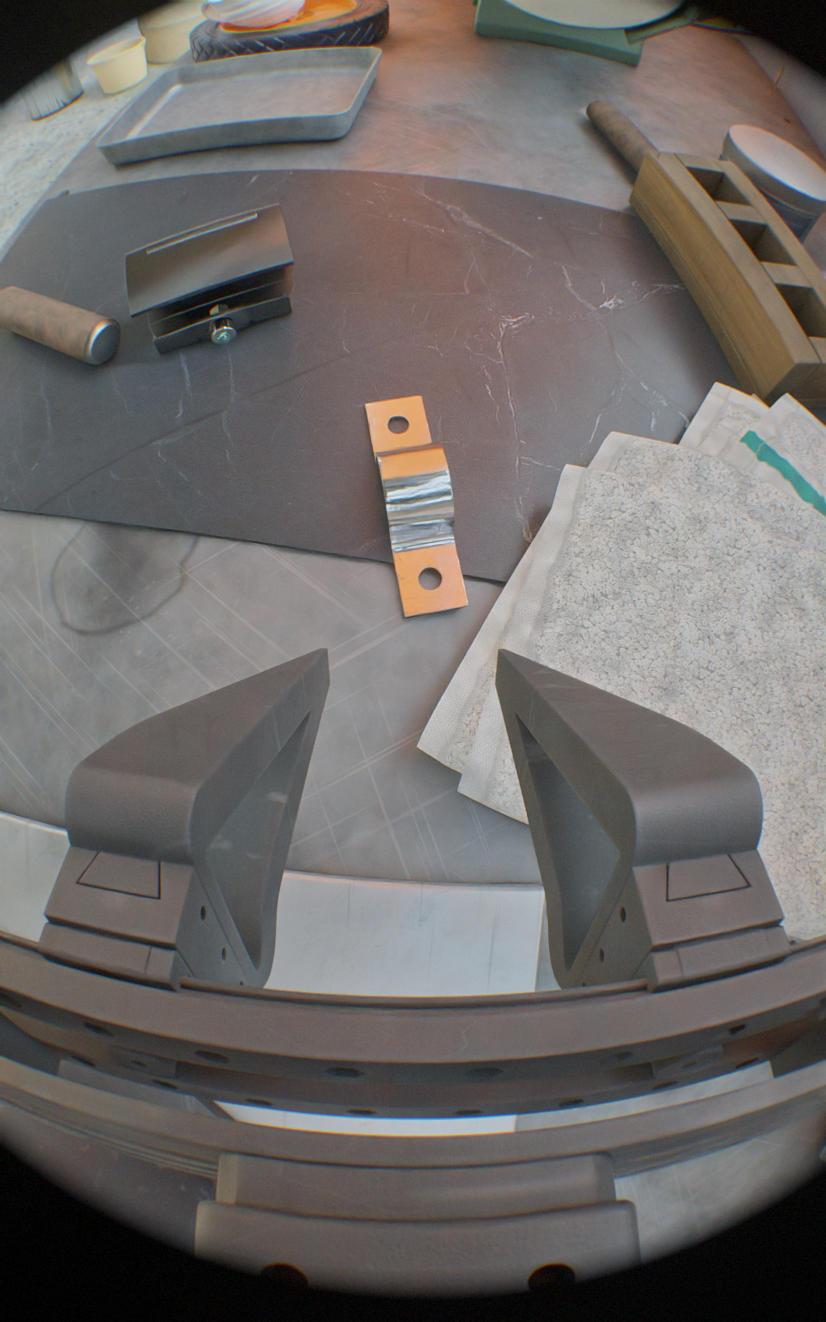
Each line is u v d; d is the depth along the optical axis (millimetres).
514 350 275
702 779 74
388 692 242
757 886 66
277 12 303
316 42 327
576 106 344
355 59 331
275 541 250
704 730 204
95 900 62
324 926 212
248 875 101
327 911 214
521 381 271
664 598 210
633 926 68
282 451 259
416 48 364
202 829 72
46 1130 135
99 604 245
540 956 214
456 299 281
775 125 376
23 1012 54
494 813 234
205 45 313
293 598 248
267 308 263
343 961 209
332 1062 51
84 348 246
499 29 367
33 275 284
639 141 301
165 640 243
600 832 109
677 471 225
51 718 233
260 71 337
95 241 290
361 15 323
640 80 370
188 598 247
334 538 251
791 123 384
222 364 268
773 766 199
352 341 273
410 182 303
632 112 349
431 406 266
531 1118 202
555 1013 55
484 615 250
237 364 268
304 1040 52
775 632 199
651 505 216
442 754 215
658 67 386
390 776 235
